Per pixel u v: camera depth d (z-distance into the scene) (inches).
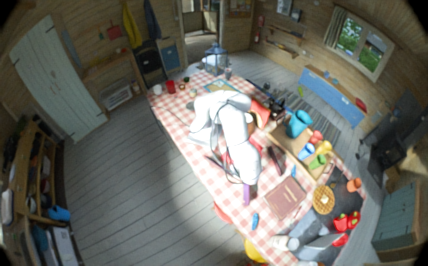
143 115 79.24
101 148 65.92
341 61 65.75
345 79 70.41
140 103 85.76
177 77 101.76
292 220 22.31
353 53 53.92
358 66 53.93
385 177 47.61
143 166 60.70
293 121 29.92
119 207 48.92
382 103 47.84
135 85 77.84
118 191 53.06
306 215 22.72
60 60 32.63
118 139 69.40
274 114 36.91
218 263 38.28
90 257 32.12
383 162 48.13
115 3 42.10
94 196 50.19
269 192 25.57
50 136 56.91
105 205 48.55
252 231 22.13
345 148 64.10
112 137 70.24
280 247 16.50
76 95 50.51
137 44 64.34
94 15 39.12
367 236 31.08
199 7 181.79
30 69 20.15
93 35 47.70
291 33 82.67
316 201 23.63
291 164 29.71
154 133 71.41
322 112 81.30
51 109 41.57
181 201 52.31
